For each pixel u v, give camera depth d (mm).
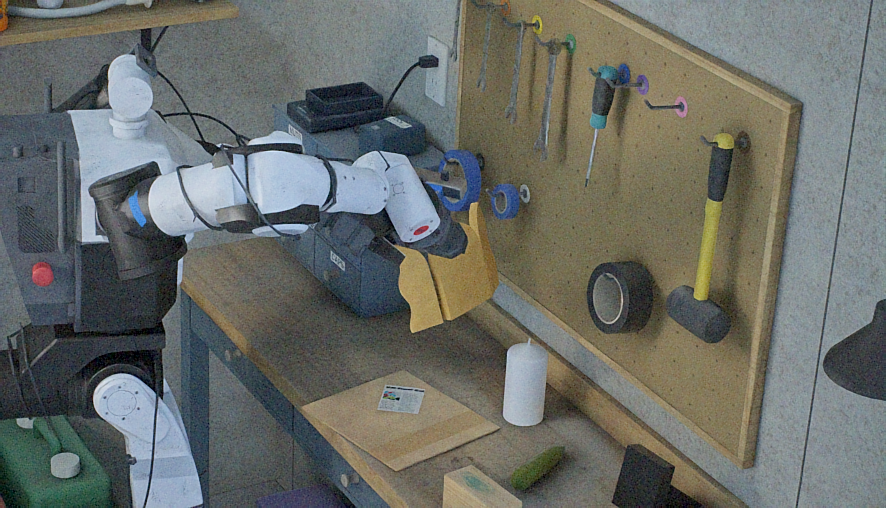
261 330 3647
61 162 2903
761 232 2885
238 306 3731
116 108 2978
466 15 3539
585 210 3299
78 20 3805
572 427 3381
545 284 3456
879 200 2681
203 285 3804
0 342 4254
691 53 2958
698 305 2948
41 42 4026
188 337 3952
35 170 2940
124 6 3897
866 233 2716
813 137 2781
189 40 4194
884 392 2435
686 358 3111
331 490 4153
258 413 4679
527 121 3415
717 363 3039
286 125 3860
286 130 3864
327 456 3445
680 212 3057
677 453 3201
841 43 2695
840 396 2827
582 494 3186
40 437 4233
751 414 2988
